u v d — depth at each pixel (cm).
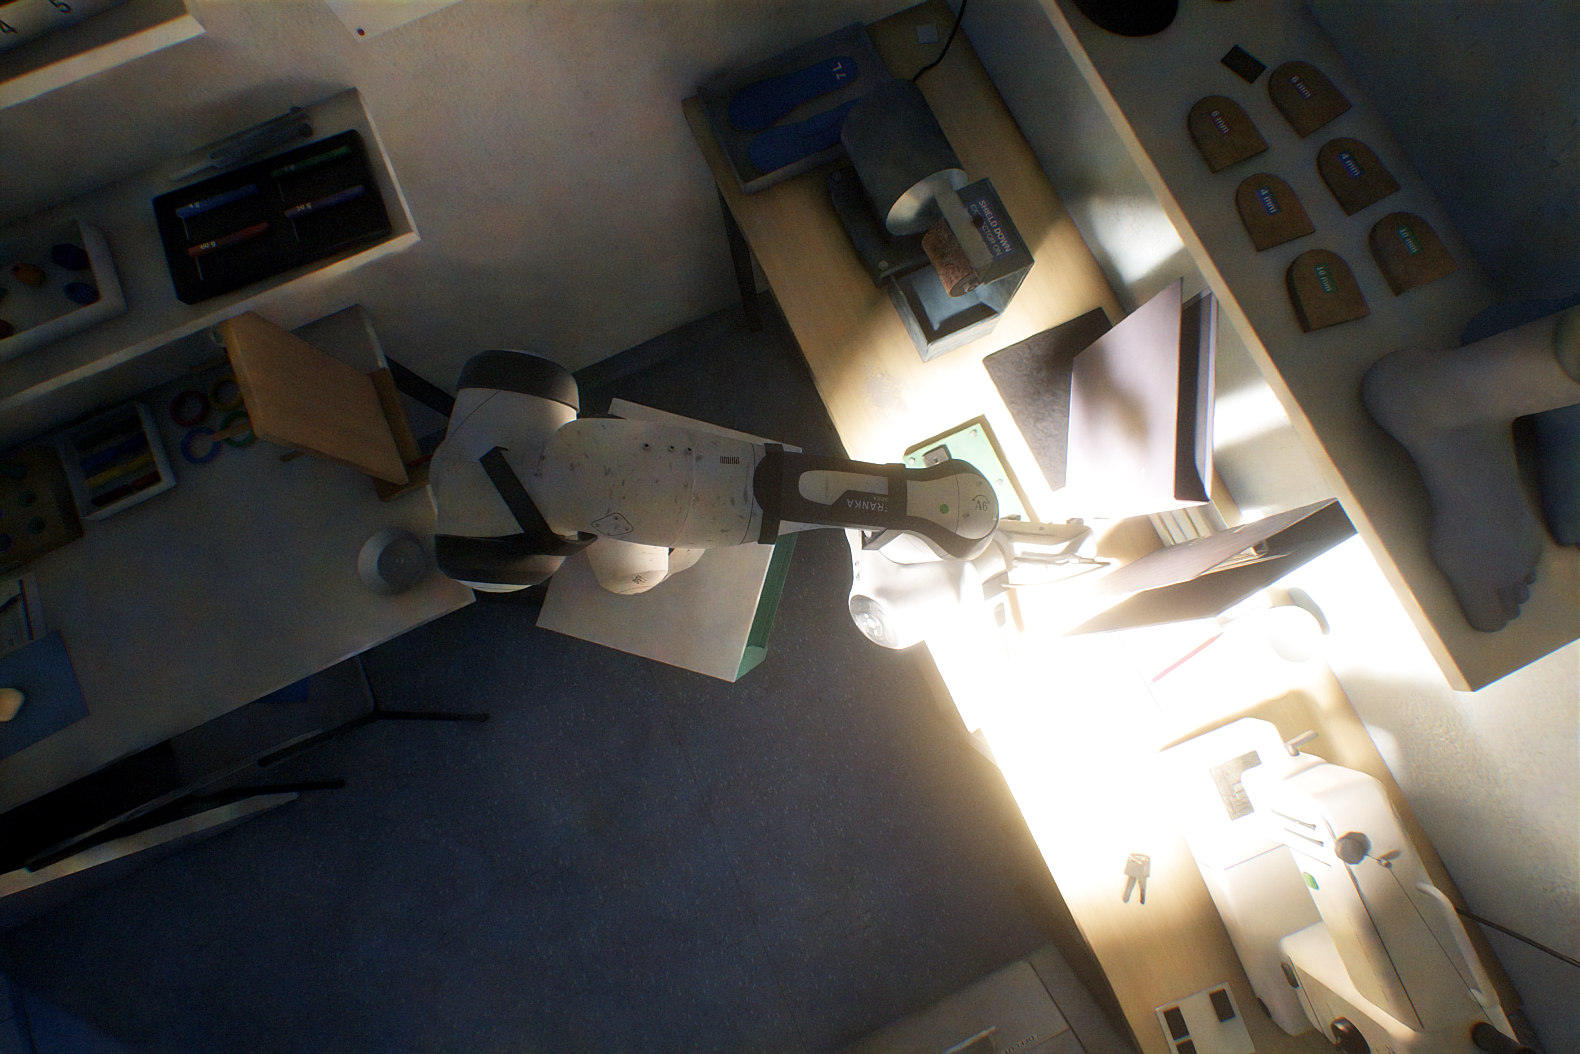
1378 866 75.5
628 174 136.6
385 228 91.9
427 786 191.9
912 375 116.1
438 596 127.0
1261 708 106.8
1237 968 100.6
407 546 128.2
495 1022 181.9
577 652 197.9
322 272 93.2
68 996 183.3
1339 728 106.2
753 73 123.8
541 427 56.7
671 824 190.0
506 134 115.6
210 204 93.0
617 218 147.2
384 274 133.1
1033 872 187.6
